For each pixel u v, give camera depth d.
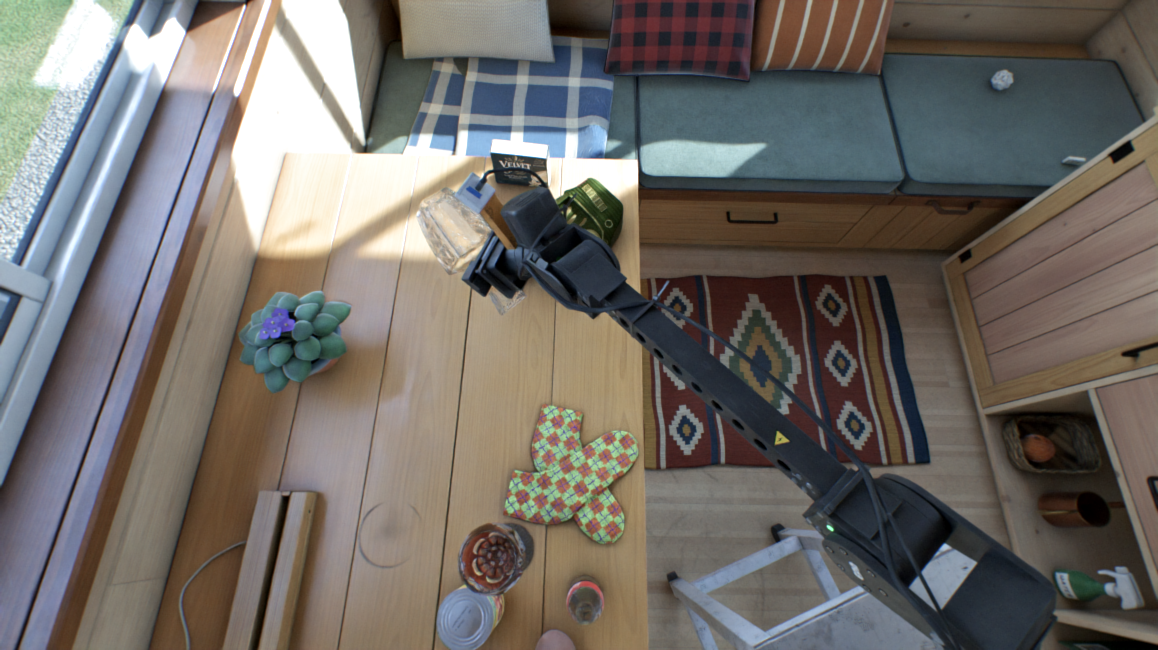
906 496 0.401
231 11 0.892
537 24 1.404
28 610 0.562
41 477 0.611
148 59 0.827
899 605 0.383
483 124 1.403
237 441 0.825
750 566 1.266
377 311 0.909
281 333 0.754
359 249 0.953
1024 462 1.420
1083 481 1.465
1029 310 1.388
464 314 0.909
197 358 0.807
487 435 0.834
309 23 1.109
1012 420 1.485
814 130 1.432
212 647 0.722
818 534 1.209
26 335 0.642
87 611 0.631
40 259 0.681
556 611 0.746
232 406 0.845
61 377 0.655
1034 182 1.385
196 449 0.808
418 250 0.954
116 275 0.708
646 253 1.809
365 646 0.726
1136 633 1.094
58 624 0.559
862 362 1.672
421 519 0.787
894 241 1.703
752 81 1.488
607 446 0.823
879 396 1.632
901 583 0.348
